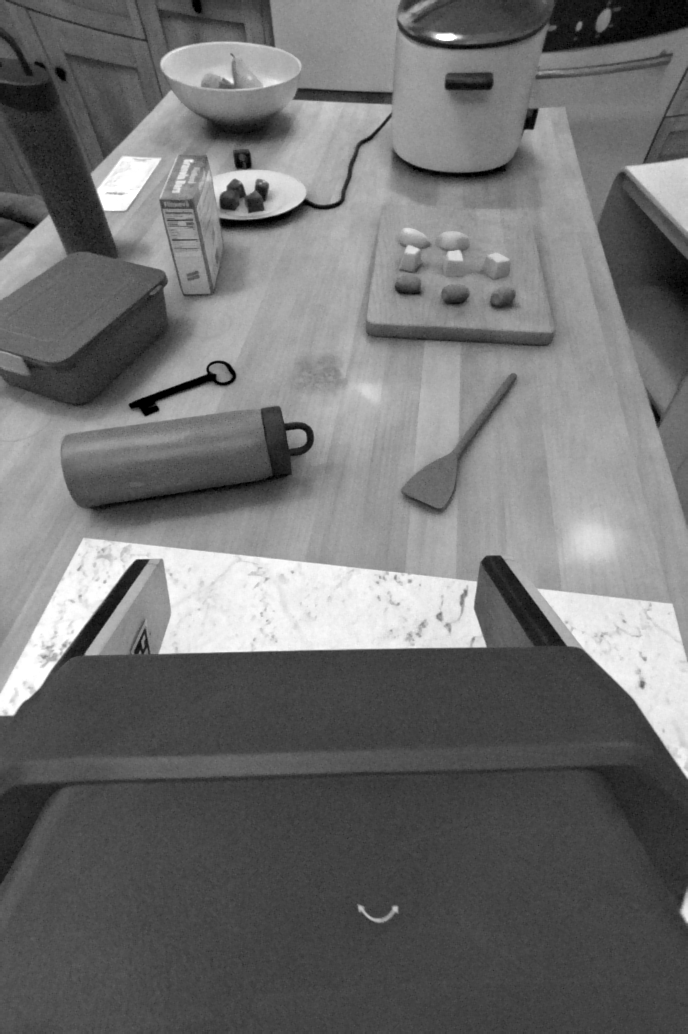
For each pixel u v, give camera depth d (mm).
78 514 568
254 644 478
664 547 541
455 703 89
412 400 677
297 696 89
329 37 2102
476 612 168
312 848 70
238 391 687
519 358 727
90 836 71
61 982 59
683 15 2031
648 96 2153
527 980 59
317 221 969
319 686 91
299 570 524
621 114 2190
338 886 66
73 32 2268
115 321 653
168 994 58
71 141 760
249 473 556
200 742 81
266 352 736
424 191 1045
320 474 601
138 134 1218
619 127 2217
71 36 2277
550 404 671
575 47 2073
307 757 80
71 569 526
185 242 758
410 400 677
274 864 68
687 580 518
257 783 78
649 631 485
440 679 93
